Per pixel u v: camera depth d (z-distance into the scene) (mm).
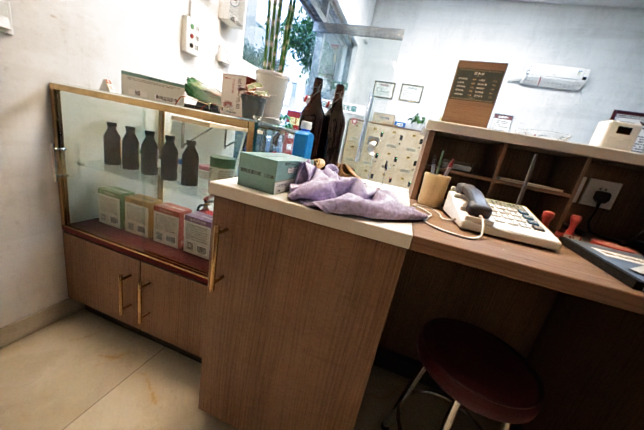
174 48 1313
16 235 926
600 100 4272
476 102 907
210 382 761
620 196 844
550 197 845
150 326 1016
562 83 4250
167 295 953
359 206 512
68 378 904
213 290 631
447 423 667
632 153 678
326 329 609
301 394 672
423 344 733
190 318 943
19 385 855
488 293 1023
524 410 588
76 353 994
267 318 652
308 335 627
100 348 1032
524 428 944
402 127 4852
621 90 4175
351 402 632
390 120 5001
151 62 1222
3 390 833
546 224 710
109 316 1158
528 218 630
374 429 931
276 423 719
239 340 694
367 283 555
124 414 832
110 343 1061
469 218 577
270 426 728
